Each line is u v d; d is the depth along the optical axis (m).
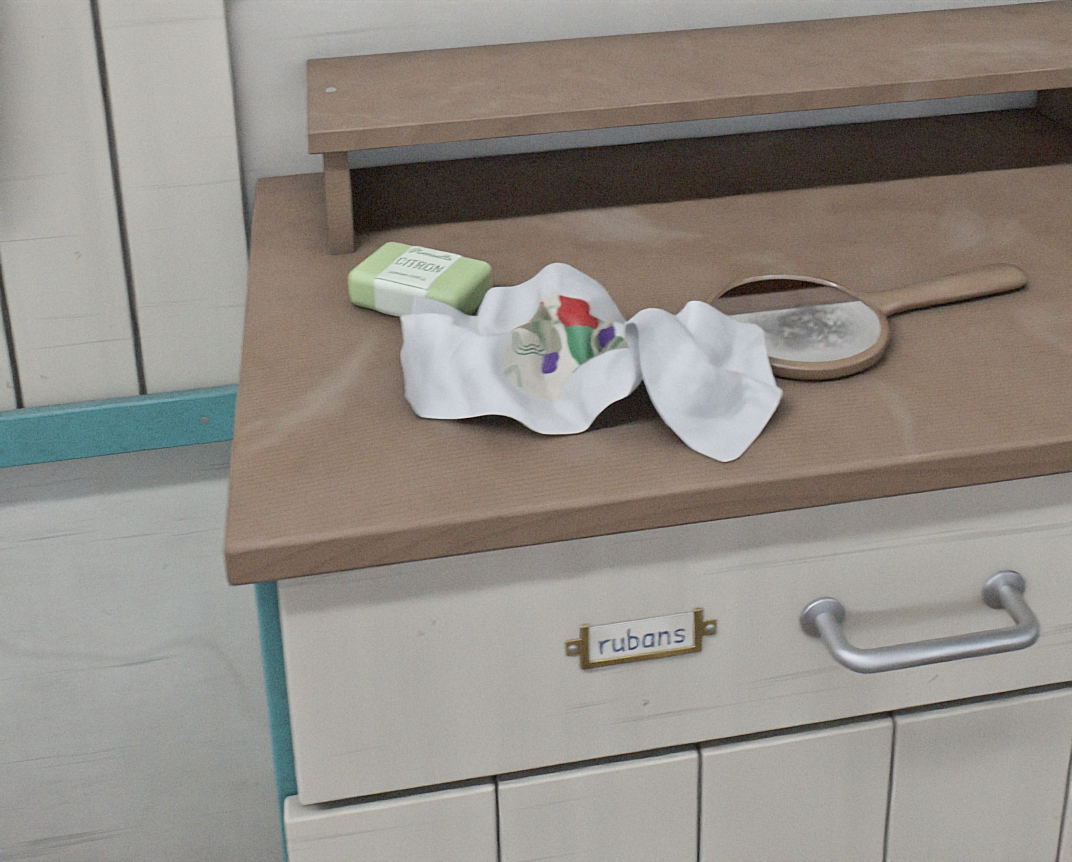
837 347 0.730
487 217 0.940
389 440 0.673
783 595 0.671
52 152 0.985
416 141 0.864
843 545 0.668
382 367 0.743
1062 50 0.967
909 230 0.896
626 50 1.004
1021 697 0.723
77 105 0.978
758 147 1.056
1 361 1.027
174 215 1.016
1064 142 1.045
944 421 0.673
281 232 0.927
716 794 0.703
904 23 1.051
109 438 1.046
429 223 0.933
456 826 0.680
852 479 0.641
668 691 0.677
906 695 0.705
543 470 0.643
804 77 0.925
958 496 0.671
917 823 0.734
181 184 1.009
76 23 0.960
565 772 0.685
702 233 0.902
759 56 0.977
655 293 0.819
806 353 0.725
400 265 0.810
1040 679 0.718
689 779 0.697
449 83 0.939
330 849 0.670
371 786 0.663
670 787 0.696
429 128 0.862
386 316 0.802
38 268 1.010
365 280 0.800
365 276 0.802
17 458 1.038
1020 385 0.703
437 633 0.643
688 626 0.666
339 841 0.670
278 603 0.645
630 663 0.668
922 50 0.978
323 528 0.606
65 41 0.963
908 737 0.714
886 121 1.105
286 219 0.949
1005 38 1.001
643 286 0.829
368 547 0.606
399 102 0.902
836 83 0.910
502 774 0.685
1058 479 0.679
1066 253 0.854
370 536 0.605
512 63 0.981
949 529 0.677
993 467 0.653
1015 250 0.861
